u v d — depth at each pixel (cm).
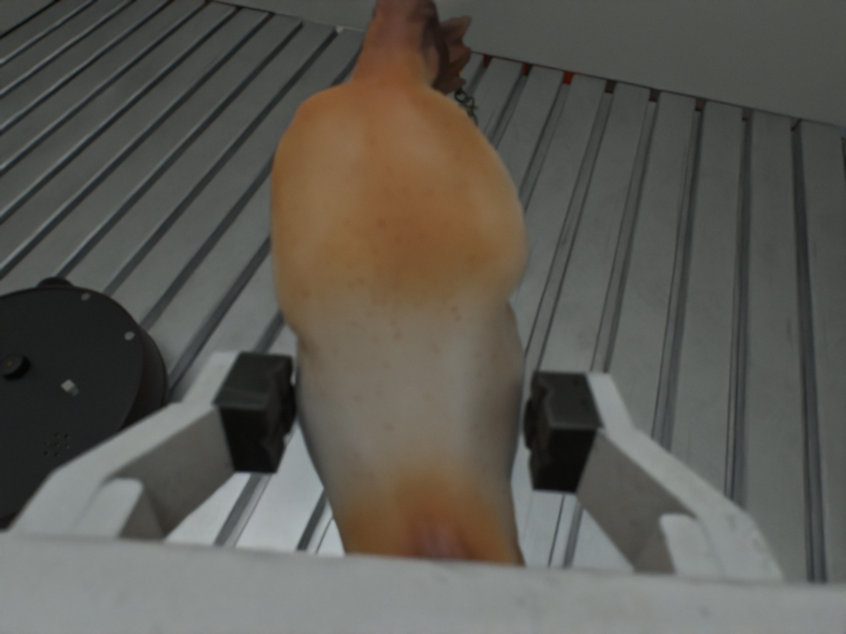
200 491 9.0
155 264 34.3
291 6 51.4
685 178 39.0
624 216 36.9
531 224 36.3
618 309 32.5
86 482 7.1
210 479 9.1
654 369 30.0
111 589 5.2
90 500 6.9
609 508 8.8
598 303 32.5
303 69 48.0
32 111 44.5
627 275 33.8
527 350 30.8
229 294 33.5
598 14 42.2
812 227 36.2
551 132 43.8
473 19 46.1
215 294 32.9
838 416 28.3
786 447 27.4
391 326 8.7
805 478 27.6
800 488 26.2
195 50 50.0
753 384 29.4
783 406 28.7
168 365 30.1
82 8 53.7
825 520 25.4
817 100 41.4
